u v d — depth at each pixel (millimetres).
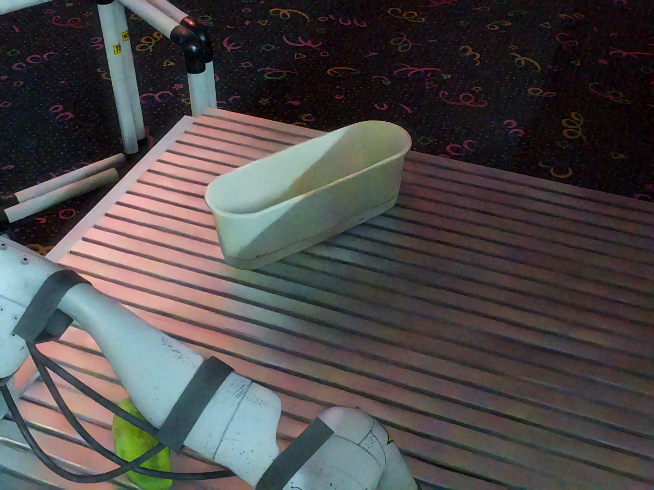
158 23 2052
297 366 1276
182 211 1565
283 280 1421
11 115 3241
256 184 1473
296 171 1515
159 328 1337
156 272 1437
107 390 1241
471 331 1331
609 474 1130
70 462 1147
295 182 1526
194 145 1738
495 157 3023
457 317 1355
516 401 1225
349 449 663
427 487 1116
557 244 1492
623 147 3071
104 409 1214
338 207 1462
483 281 1422
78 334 1327
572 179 2921
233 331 1332
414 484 702
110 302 686
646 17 3881
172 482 1100
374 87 3400
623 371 1278
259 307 1387
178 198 1595
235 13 3917
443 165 1677
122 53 2489
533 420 1199
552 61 3564
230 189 1442
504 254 1472
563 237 1507
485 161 3004
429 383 1251
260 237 1394
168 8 2129
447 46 3667
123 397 1231
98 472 1134
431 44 3681
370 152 1585
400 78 3455
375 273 1435
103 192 2866
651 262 1455
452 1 4014
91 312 670
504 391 1239
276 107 3284
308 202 1407
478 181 1635
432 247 1486
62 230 2712
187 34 1980
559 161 3003
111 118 3224
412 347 1308
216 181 1413
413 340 1317
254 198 1486
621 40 3708
